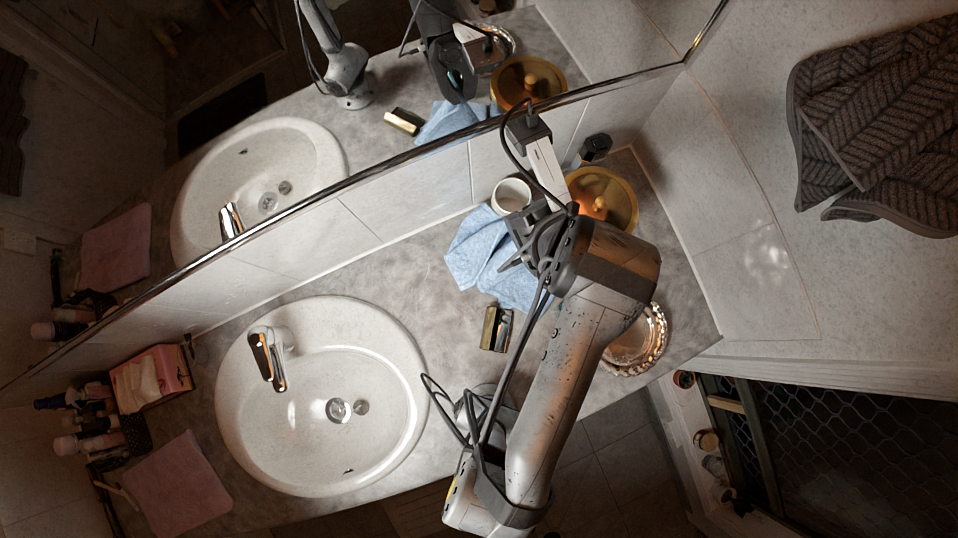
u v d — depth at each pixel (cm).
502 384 33.7
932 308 27.0
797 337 52.8
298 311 78.3
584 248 26.0
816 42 30.6
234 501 72.4
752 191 53.2
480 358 77.8
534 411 25.9
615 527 139.6
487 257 68.2
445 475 74.0
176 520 69.7
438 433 75.4
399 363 76.3
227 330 79.3
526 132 42.7
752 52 40.9
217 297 65.2
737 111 49.6
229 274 58.8
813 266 45.9
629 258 25.9
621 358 77.2
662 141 72.3
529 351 77.9
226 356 76.8
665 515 139.6
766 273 56.7
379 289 80.4
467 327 78.9
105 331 51.3
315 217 55.7
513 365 34.0
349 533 140.7
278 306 80.1
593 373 26.6
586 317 26.3
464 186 70.4
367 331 77.4
